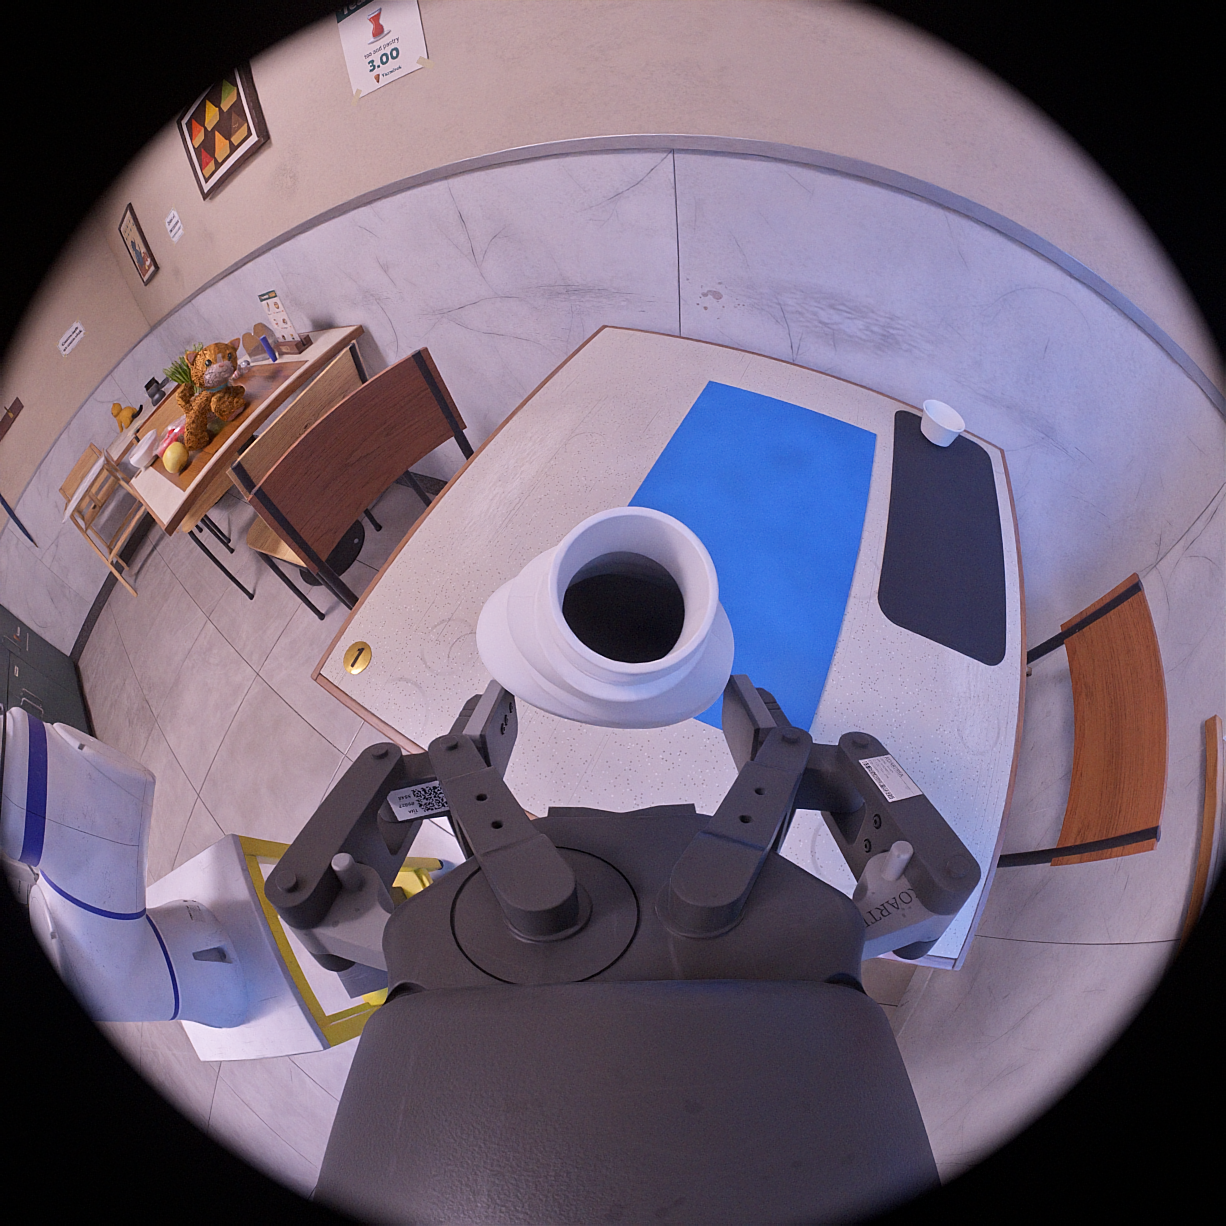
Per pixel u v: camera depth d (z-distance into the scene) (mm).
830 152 302
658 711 97
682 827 84
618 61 263
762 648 396
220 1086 446
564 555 68
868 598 413
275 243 699
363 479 707
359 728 1186
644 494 493
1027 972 366
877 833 82
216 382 695
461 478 544
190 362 625
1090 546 510
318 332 972
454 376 1008
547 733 383
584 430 563
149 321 1267
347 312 910
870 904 64
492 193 531
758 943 56
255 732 1197
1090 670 411
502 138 422
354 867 70
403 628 446
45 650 1086
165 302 1062
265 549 961
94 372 1064
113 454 1114
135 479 833
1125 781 270
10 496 702
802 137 299
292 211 602
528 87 324
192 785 1106
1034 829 596
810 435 523
